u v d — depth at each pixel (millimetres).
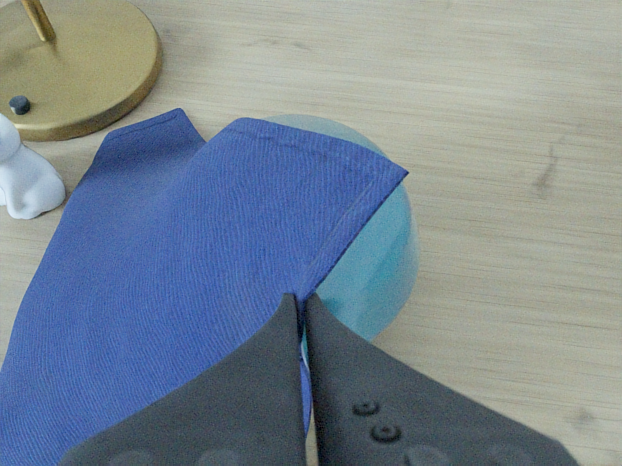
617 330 268
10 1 388
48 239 289
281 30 378
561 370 257
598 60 368
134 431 63
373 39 374
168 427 64
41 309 234
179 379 188
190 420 66
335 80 353
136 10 363
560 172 318
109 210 263
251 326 160
